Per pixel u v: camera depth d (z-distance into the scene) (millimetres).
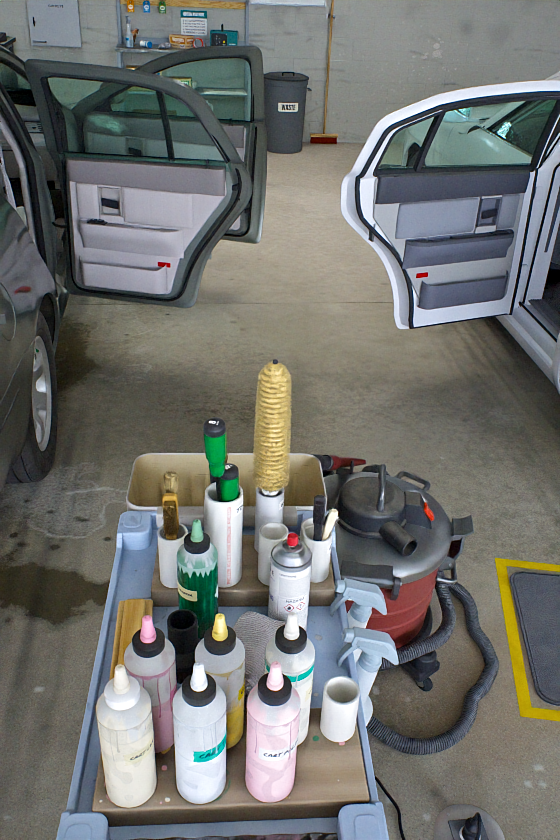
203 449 3189
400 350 4066
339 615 1293
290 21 7701
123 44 7515
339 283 4842
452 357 4023
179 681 1165
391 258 3431
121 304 4418
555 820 1882
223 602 1300
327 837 926
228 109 8063
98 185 3346
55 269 3737
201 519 1444
